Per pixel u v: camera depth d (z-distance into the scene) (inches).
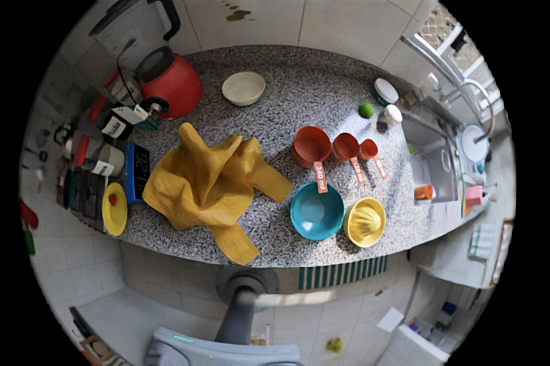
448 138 14.98
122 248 44.33
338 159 13.28
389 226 12.83
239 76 13.90
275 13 8.92
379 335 36.88
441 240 32.06
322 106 14.81
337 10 7.23
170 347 10.18
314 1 6.81
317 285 43.23
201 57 13.75
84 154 7.39
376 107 15.02
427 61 7.54
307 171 13.71
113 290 32.10
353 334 38.54
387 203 13.21
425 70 9.18
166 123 14.64
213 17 8.79
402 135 14.50
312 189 12.71
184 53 13.01
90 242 27.65
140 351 12.83
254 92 14.78
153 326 26.31
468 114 9.05
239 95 14.75
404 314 37.92
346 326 39.69
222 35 11.50
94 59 5.80
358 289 42.57
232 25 10.28
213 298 42.58
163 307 39.16
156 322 28.98
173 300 41.74
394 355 24.15
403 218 12.91
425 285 39.94
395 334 34.98
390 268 43.33
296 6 7.81
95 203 14.30
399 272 42.72
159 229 12.85
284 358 10.97
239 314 24.45
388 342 34.74
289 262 12.49
